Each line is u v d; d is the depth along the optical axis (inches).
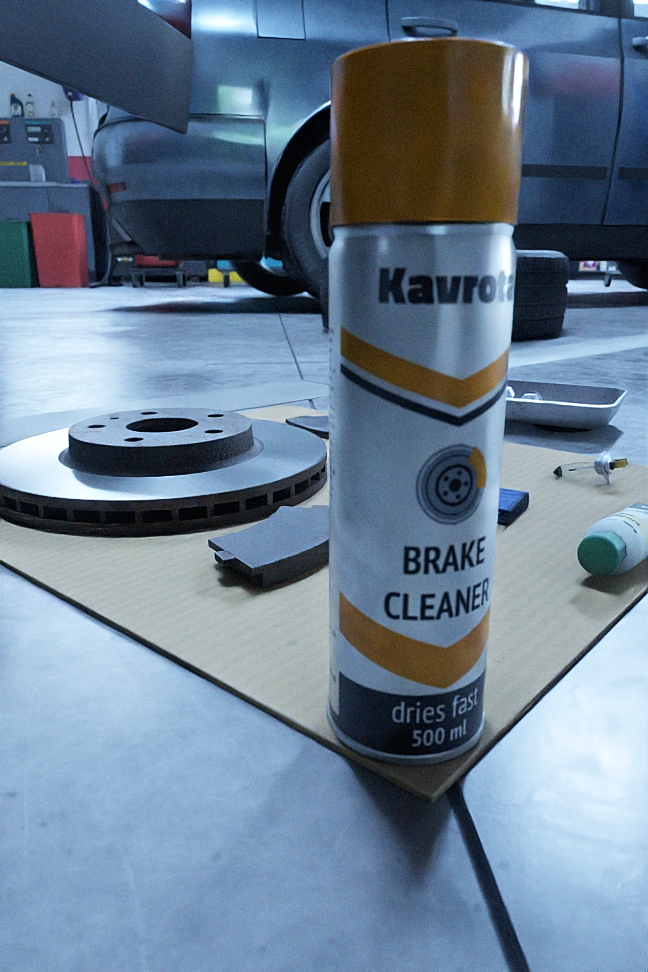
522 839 9.45
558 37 104.59
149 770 10.75
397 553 9.66
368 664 10.34
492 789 10.35
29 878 8.87
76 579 16.91
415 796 10.22
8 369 51.85
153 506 19.57
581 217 113.02
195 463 22.23
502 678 12.84
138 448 21.69
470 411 9.18
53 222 224.20
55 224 224.44
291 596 16.02
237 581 16.79
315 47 95.73
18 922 8.27
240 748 11.24
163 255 113.33
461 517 9.58
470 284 8.68
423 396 8.99
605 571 16.18
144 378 47.64
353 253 8.90
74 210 286.93
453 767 10.58
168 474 21.87
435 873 8.93
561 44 104.67
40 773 10.70
